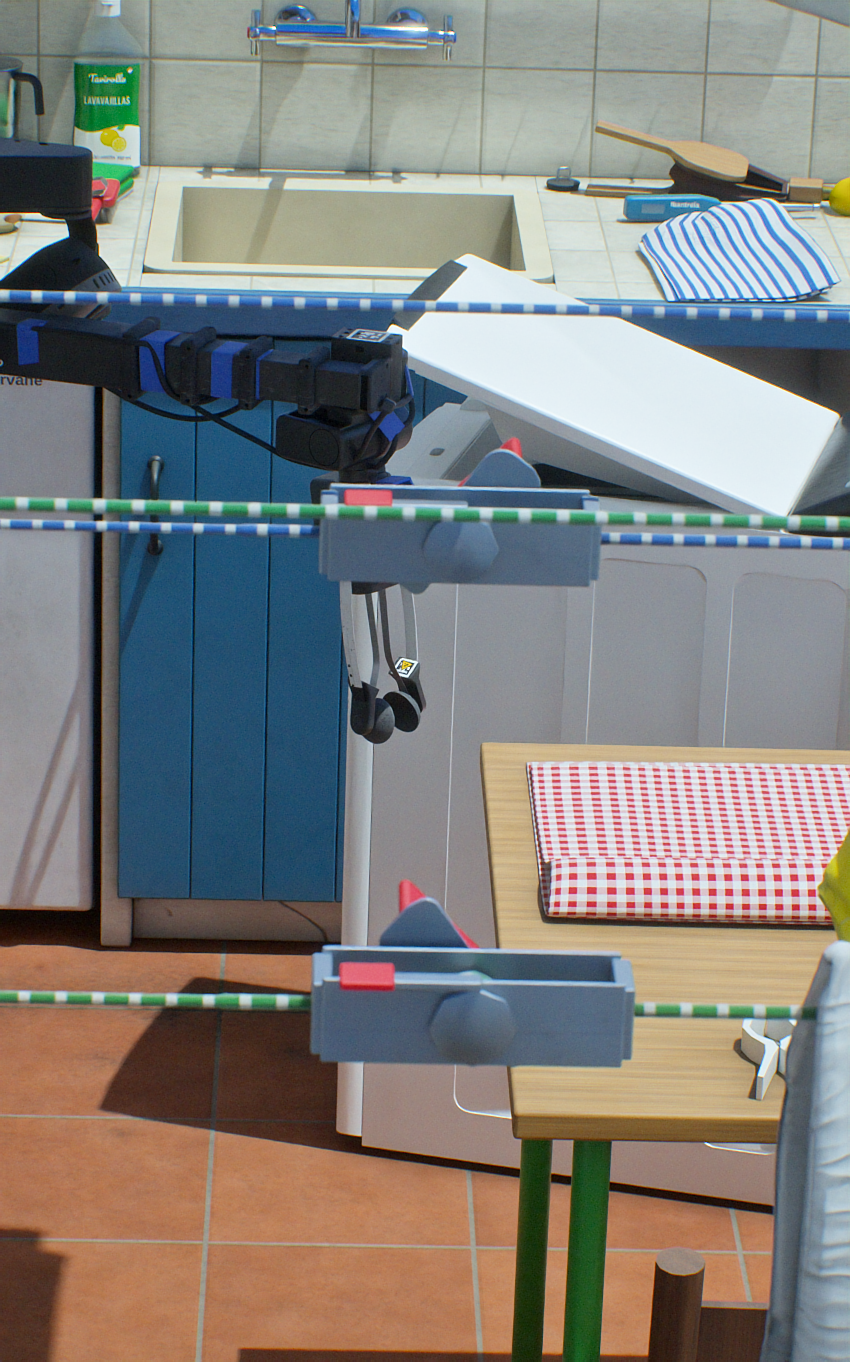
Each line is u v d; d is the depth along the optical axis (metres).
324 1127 4.765
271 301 1.349
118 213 5.217
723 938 3.536
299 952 5.223
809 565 4.314
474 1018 1.188
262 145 5.454
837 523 1.148
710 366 4.648
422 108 5.439
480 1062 1.193
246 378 3.265
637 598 4.377
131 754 5.100
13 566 5.023
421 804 4.526
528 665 4.436
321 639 5.048
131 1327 4.315
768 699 4.380
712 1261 4.491
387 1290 4.407
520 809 3.796
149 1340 4.291
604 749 3.946
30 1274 4.415
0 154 3.377
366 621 4.464
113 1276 4.417
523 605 4.412
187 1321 4.331
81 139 5.363
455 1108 4.651
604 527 4.356
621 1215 4.584
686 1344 2.721
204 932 5.245
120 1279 4.411
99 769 5.287
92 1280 4.407
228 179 5.406
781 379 5.601
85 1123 4.755
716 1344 2.733
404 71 5.421
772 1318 1.277
